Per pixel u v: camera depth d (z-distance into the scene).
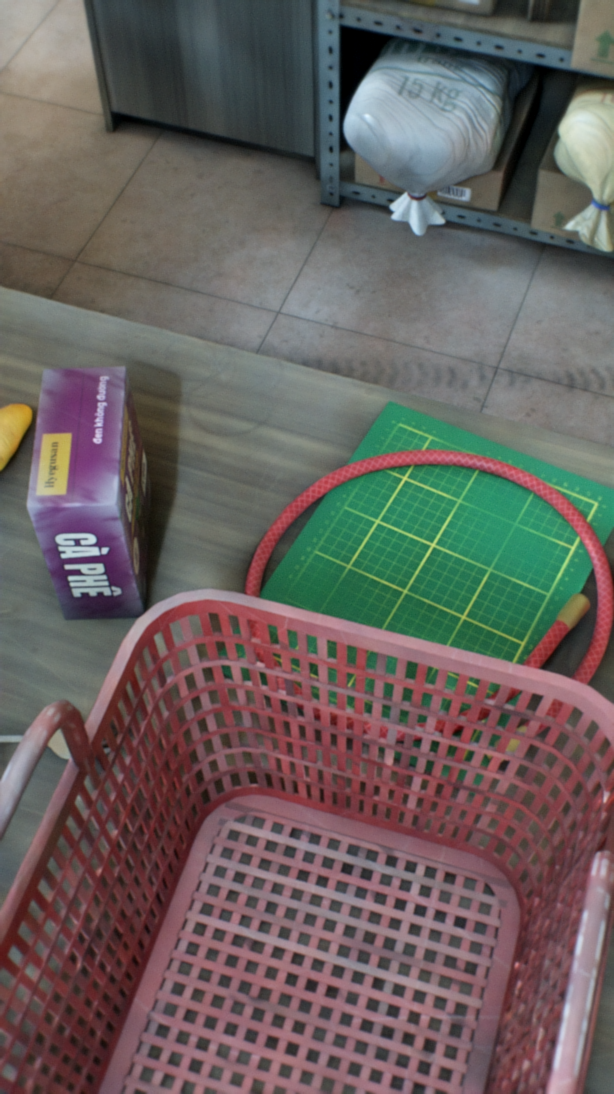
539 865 0.826
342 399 1.125
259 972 0.841
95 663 0.980
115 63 2.726
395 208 2.580
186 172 2.805
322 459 1.088
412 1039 0.819
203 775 0.878
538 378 2.444
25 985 0.681
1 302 1.202
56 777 0.927
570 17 2.290
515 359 2.473
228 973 0.841
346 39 2.649
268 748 0.867
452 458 1.067
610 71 2.182
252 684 0.817
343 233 2.684
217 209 2.735
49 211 2.743
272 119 2.696
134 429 0.983
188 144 2.859
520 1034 0.747
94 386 0.939
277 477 1.078
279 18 2.493
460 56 2.470
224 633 0.784
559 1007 0.669
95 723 0.717
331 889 0.872
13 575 1.027
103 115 2.924
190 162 2.824
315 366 2.474
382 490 1.063
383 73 2.407
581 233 2.374
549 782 0.785
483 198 2.572
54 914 0.701
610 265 2.614
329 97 2.511
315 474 1.079
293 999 0.831
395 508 1.053
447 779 0.828
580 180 2.385
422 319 2.539
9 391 1.139
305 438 1.101
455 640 0.981
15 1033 0.678
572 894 0.726
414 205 2.523
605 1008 0.827
